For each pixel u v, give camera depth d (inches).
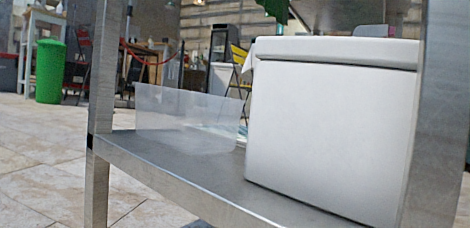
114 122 85.23
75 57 142.28
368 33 20.34
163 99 206.68
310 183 10.51
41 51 95.28
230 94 180.09
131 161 13.96
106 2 16.43
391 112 8.65
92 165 17.13
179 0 312.35
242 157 17.55
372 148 9.04
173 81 214.43
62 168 36.65
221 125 30.20
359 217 9.28
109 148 15.55
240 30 257.04
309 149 10.55
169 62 204.13
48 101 98.63
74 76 143.23
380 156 8.87
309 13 49.84
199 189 10.73
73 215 25.02
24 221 21.54
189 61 302.40
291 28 287.55
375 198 8.94
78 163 40.26
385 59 8.78
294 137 10.96
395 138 8.56
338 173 9.81
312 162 10.46
